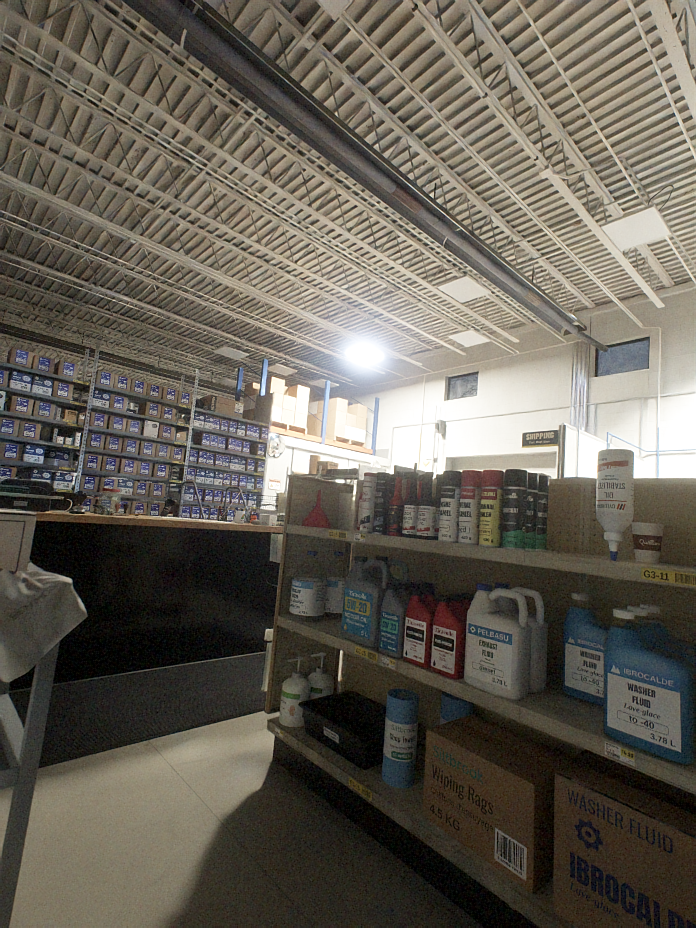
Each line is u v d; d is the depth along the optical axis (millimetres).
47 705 976
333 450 10241
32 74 4748
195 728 2309
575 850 1156
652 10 3291
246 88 3699
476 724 1592
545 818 1275
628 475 1197
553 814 1301
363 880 1442
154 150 5549
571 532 1644
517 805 1274
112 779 1848
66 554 2771
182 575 3225
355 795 1711
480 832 1342
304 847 1558
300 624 1994
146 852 1485
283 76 3516
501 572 1812
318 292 8588
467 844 1367
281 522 3999
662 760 1043
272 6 3904
